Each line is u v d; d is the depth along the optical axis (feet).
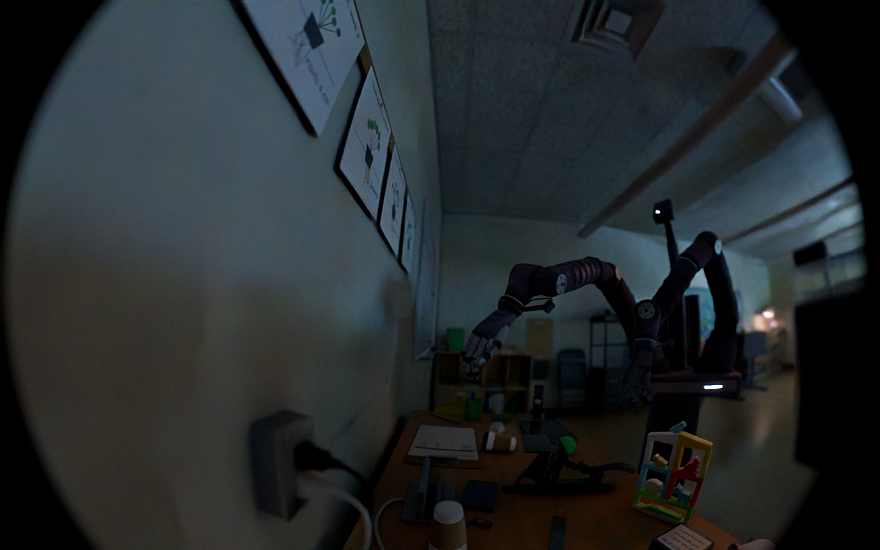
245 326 0.669
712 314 10.335
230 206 0.574
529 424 3.015
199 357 0.477
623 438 6.483
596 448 2.108
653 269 11.289
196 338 0.473
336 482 1.233
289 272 0.913
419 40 3.018
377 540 0.968
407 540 1.010
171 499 0.268
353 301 1.630
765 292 10.024
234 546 0.386
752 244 9.182
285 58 0.580
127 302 0.280
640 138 5.582
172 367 0.387
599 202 9.734
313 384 1.098
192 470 0.367
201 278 0.494
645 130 5.209
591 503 1.214
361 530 1.048
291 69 0.631
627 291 2.365
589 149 6.730
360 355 1.783
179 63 0.265
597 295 11.262
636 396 1.496
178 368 0.405
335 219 1.291
